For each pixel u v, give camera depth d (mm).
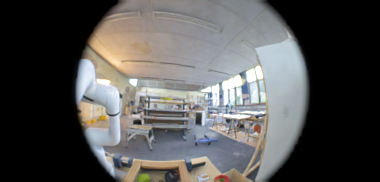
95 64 1784
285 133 416
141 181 157
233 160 1054
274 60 612
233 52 2507
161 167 286
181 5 1020
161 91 9436
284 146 373
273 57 619
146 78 5506
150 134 2330
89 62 90
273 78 624
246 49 2194
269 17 799
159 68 3998
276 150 426
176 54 2854
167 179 223
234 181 437
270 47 638
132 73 4391
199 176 274
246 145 1515
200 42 2203
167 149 1549
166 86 9457
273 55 617
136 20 1167
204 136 2560
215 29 1647
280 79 558
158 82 8856
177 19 1322
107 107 165
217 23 1448
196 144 1839
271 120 578
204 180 244
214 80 5848
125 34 1474
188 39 2085
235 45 2129
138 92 7350
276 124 524
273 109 586
